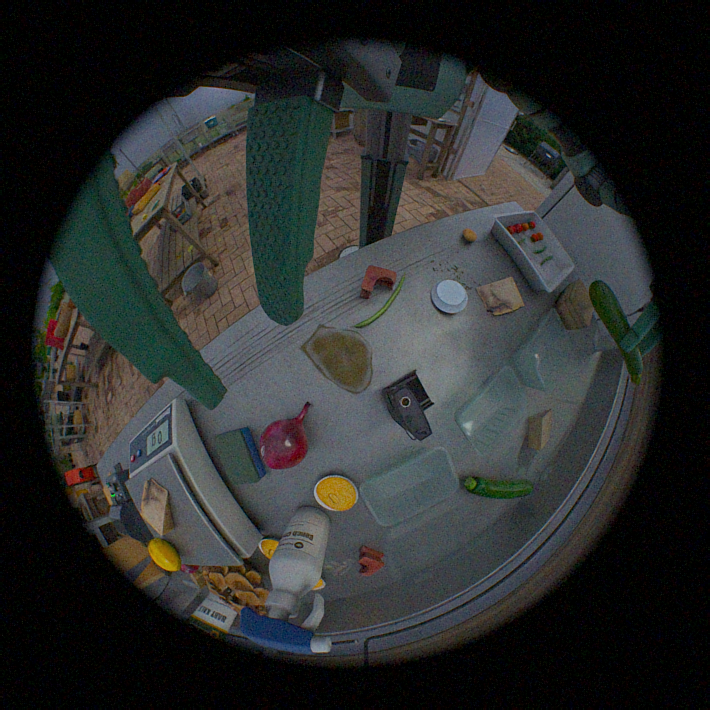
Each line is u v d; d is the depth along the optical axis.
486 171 1.569
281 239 0.055
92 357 1.065
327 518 0.235
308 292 0.316
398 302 0.307
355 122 1.384
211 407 0.056
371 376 0.286
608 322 0.110
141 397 1.197
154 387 1.211
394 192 0.520
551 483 0.187
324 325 0.304
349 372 0.289
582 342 0.277
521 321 0.294
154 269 1.493
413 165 1.634
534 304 0.301
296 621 0.128
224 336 0.308
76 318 0.566
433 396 0.278
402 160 0.381
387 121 0.257
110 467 0.247
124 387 1.226
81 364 1.357
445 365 0.286
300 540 0.162
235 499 0.251
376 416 0.276
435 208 1.446
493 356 0.284
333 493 0.238
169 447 0.199
